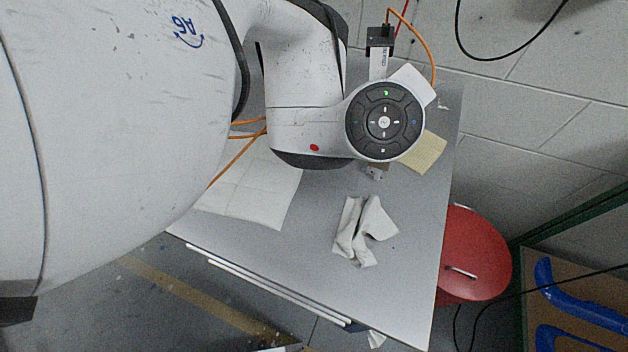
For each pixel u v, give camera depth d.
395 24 0.720
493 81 0.736
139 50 0.074
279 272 0.430
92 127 0.060
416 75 0.343
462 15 0.642
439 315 1.173
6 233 0.051
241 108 0.141
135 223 0.080
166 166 0.082
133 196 0.074
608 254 1.108
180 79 0.086
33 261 0.058
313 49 0.245
